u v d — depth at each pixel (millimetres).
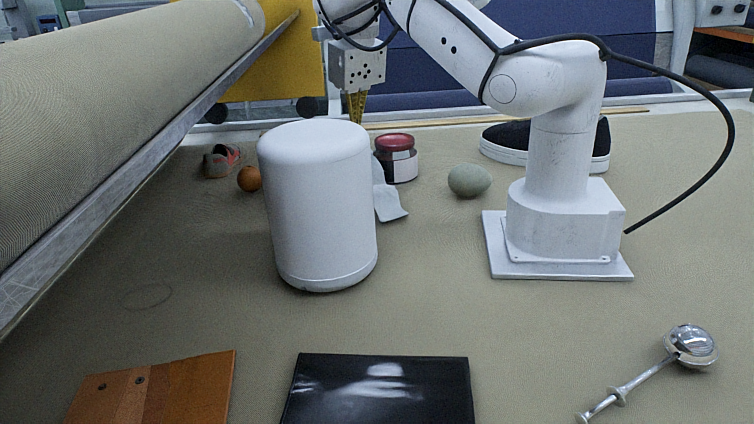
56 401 492
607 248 639
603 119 885
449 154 1041
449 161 1006
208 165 966
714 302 574
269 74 1215
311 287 611
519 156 956
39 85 324
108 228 819
